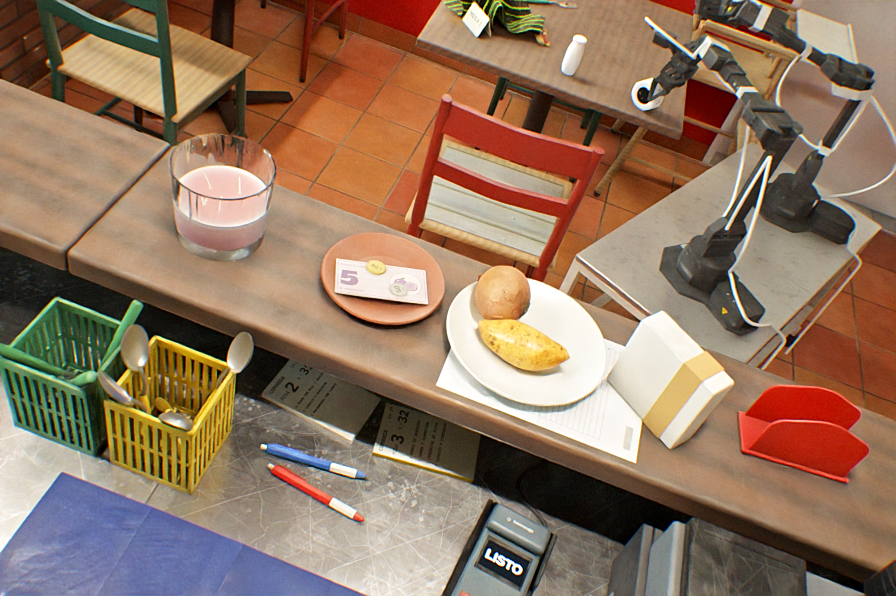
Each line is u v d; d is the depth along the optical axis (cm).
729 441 102.0
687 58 204.3
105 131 114.4
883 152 337.9
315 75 328.7
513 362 99.0
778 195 231.5
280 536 99.0
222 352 115.5
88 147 111.4
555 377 101.4
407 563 100.4
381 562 99.8
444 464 110.3
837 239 232.5
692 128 342.9
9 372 94.2
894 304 313.8
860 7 304.3
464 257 113.8
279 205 112.3
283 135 297.7
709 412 96.0
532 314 108.0
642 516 113.1
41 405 95.7
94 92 289.5
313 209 113.4
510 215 221.6
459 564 100.6
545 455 97.6
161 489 99.6
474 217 217.5
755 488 97.9
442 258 112.6
